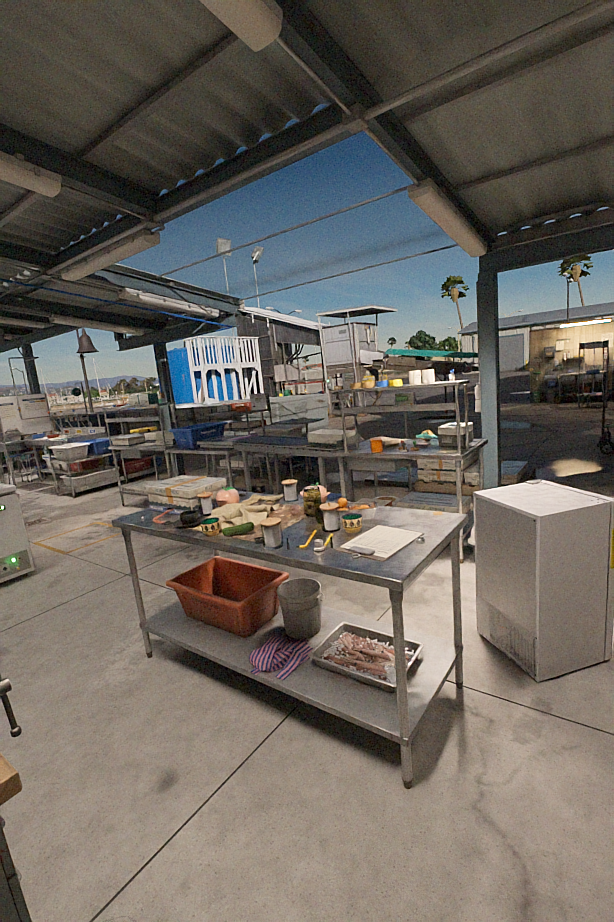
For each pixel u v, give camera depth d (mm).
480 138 2555
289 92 2145
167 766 1849
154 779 1791
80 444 7457
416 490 5545
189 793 1714
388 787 1658
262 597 2381
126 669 2540
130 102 2161
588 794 1547
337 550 1721
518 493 2289
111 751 1955
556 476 5625
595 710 1912
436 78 1764
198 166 2720
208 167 2742
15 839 1585
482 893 1287
